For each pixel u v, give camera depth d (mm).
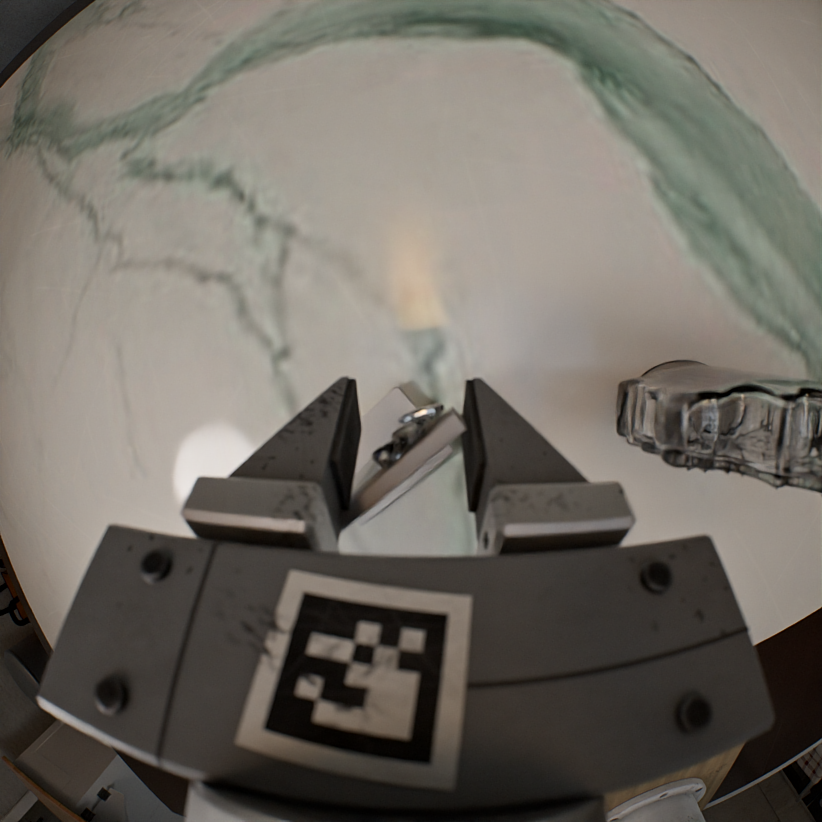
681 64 141
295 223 178
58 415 209
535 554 60
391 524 193
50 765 515
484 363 179
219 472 199
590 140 158
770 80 130
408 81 162
